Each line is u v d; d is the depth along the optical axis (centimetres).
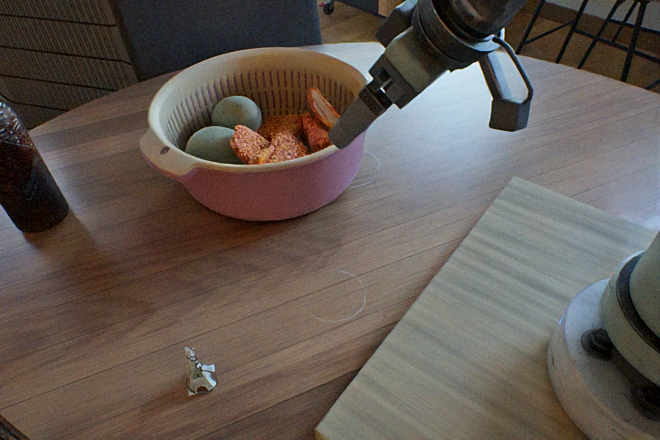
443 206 56.2
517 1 27.1
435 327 42.9
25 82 113.3
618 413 32.6
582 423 35.8
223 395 40.6
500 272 47.1
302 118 62.4
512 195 54.8
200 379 40.3
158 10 83.9
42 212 53.1
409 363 40.5
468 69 78.8
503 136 65.6
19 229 54.2
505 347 41.3
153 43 85.8
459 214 55.2
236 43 91.2
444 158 62.5
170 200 57.9
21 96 116.9
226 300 47.4
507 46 29.0
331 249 51.8
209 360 42.9
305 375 41.7
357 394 38.7
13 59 109.3
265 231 53.9
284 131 58.5
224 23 88.9
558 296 44.9
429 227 53.8
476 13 27.6
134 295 48.1
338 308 46.5
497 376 39.5
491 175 59.9
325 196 52.7
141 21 83.5
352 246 52.1
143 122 69.9
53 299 48.0
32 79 108.6
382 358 40.8
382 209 56.0
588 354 35.7
